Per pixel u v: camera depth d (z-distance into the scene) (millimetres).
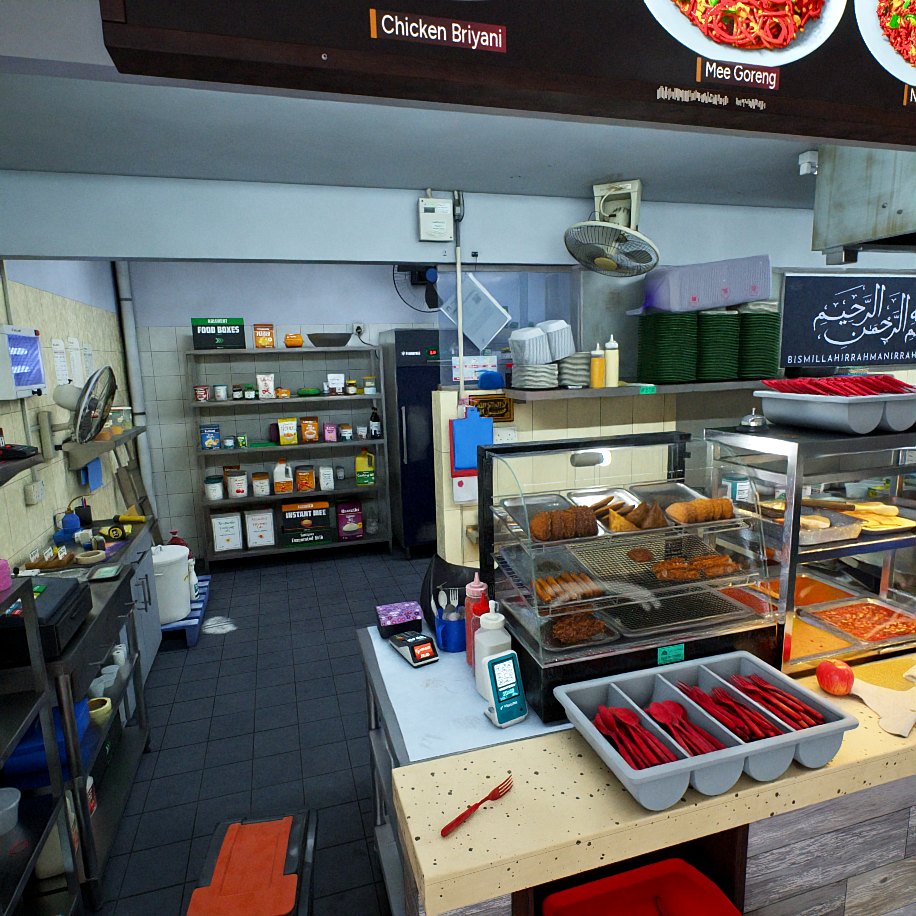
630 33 996
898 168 2002
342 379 5026
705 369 3140
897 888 1586
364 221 2808
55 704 1841
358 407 5572
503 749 1325
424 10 901
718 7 1033
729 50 1052
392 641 1806
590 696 1393
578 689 1381
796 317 3599
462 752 1331
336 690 3180
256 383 5287
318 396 5003
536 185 2835
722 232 3357
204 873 1444
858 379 1789
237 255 2678
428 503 5101
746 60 1064
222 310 5116
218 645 3724
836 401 1525
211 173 2514
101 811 2195
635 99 1011
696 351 3087
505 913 1234
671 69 1027
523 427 3201
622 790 1191
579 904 1344
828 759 1239
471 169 2562
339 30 873
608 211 2971
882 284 3745
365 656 1772
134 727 2699
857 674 1577
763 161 2570
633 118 1090
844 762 1252
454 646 1768
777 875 1447
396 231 2857
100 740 2037
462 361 3016
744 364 3209
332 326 5393
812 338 3657
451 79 922
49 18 896
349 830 2231
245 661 3515
